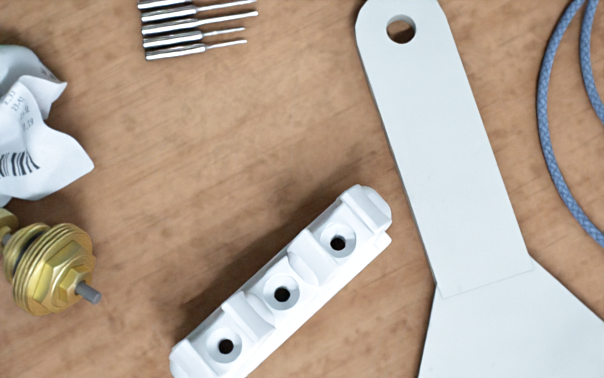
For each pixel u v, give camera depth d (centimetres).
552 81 45.0
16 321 43.7
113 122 44.7
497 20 45.3
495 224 43.6
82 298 43.8
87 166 43.2
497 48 45.1
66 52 45.0
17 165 43.2
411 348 43.6
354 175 44.5
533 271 43.4
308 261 40.7
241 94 44.9
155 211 44.3
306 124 44.7
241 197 44.3
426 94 44.2
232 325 42.0
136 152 44.5
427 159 43.9
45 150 42.9
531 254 44.1
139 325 43.7
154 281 43.9
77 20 45.2
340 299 43.9
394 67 44.3
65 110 44.7
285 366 43.5
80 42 45.1
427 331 43.4
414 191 43.7
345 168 44.5
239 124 44.7
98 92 44.8
